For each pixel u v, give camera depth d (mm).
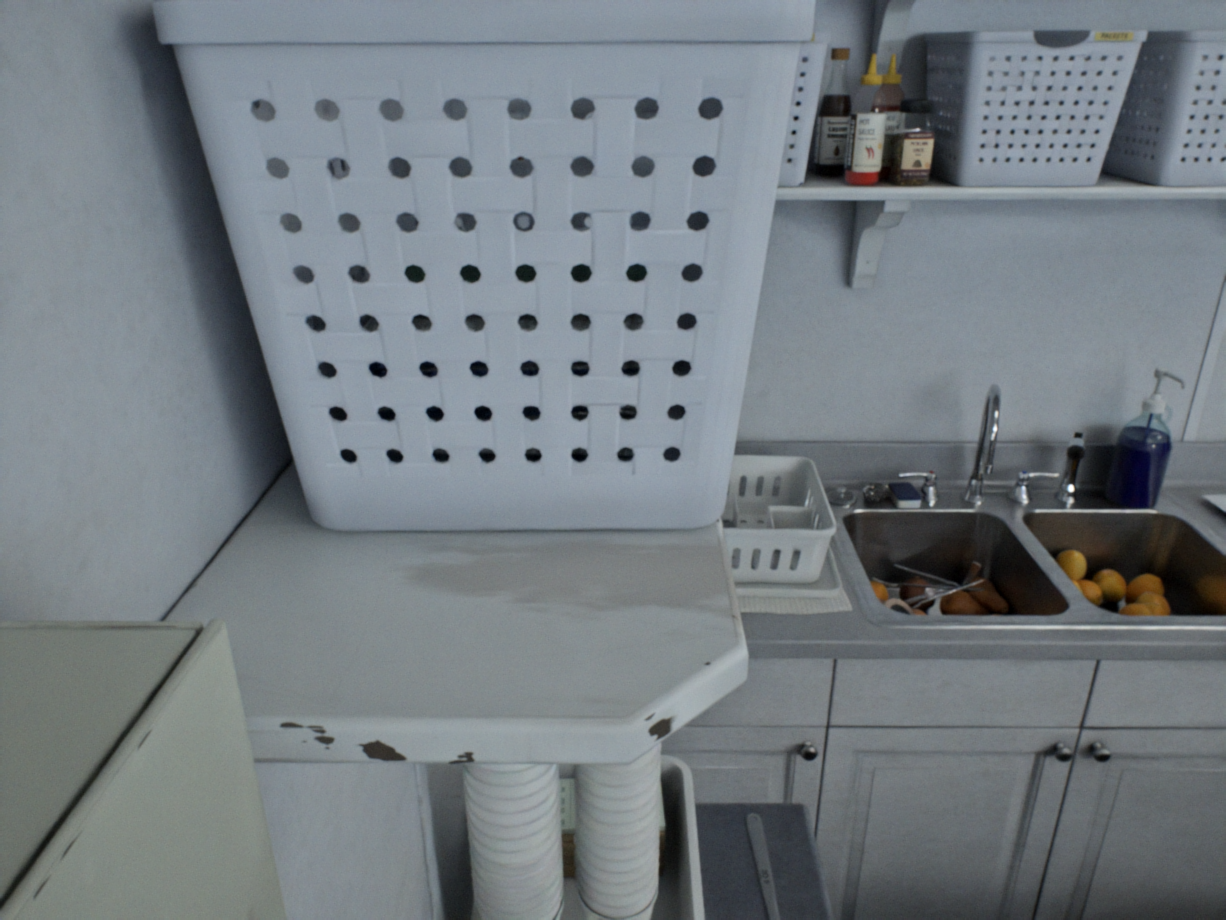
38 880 179
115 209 376
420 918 935
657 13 360
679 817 1226
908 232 1916
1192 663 1607
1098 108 1562
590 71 373
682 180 394
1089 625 1603
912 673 1623
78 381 351
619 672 375
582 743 350
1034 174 1616
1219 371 2030
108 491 371
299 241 406
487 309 422
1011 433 2095
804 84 1552
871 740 1684
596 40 364
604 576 442
